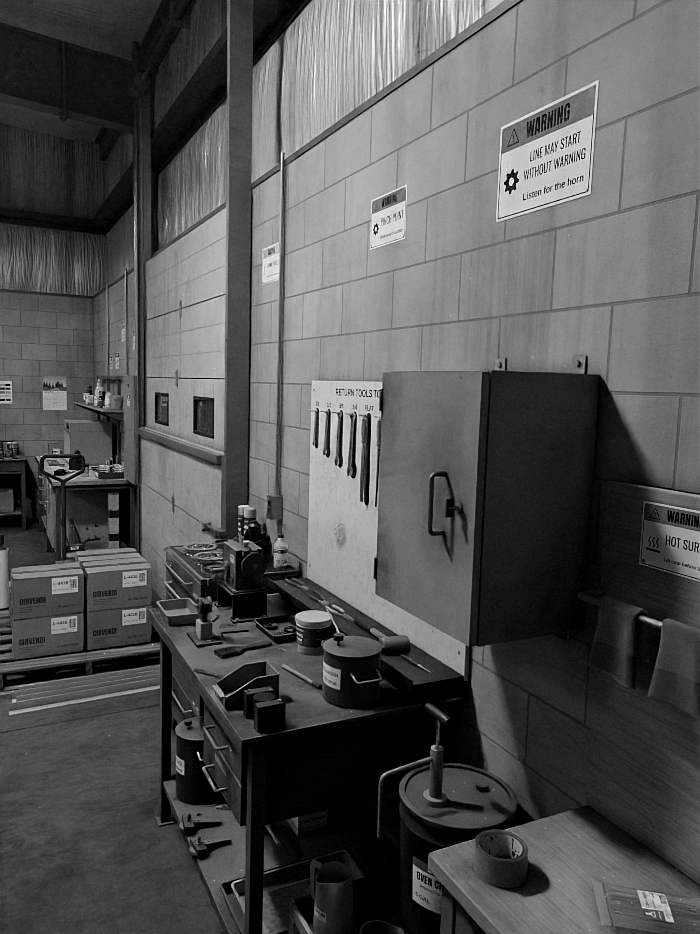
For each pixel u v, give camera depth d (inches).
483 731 84.84
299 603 112.88
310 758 81.91
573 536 68.11
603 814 66.69
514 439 63.77
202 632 102.02
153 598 229.18
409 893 74.87
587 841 63.13
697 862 58.05
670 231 60.41
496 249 80.61
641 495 61.85
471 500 63.29
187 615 109.26
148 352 236.84
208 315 173.26
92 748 142.77
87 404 311.22
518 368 77.73
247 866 79.02
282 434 139.88
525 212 76.14
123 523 305.05
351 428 110.76
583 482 67.92
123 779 132.06
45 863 109.16
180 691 138.14
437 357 91.51
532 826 64.98
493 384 62.11
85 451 301.55
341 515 115.68
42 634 175.61
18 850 112.00
